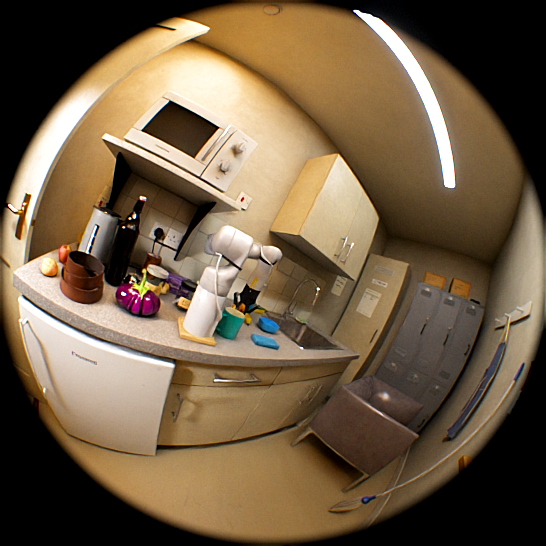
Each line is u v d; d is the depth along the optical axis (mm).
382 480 440
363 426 687
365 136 1005
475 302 934
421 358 1198
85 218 521
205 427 570
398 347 1440
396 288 1660
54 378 132
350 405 827
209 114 445
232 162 567
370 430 640
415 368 1201
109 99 286
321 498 367
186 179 488
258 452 785
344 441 700
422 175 984
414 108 477
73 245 417
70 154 301
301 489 467
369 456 522
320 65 507
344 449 662
